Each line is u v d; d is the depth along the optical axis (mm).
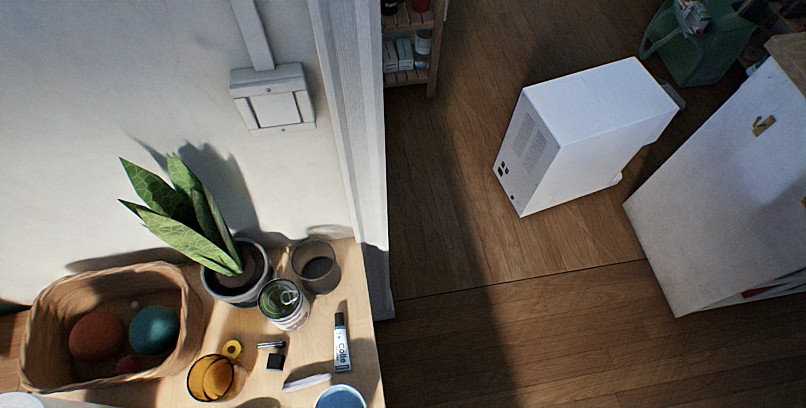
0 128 481
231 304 814
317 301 839
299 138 589
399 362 1499
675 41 2111
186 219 628
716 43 1903
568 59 2192
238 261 729
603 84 1431
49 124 488
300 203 746
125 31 404
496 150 1922
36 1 366
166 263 757
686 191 1439
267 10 411
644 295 1626
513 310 1590
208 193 555
